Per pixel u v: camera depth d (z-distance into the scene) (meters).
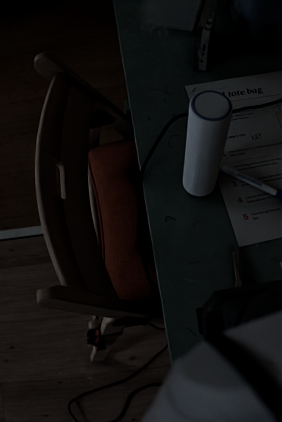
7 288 1.241
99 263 0.591
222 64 0.670
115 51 1.777
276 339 0.121
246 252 0.498
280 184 0.544
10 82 1.715
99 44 1.809
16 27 1.926
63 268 0.503
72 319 1.185
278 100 0.613
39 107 1.625
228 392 0.097
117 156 0.810
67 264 0.517
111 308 0.520
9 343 1.151
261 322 0.143
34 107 1.627
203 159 0.456
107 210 0.760
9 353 1.135
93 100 0.754
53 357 1.127
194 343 0.445
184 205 0.536
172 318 0.462
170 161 0.573
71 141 0.680
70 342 1.149
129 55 0.691
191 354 0.131
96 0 2.003
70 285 0.489
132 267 0.689
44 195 0.566
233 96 0.630
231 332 0.142
